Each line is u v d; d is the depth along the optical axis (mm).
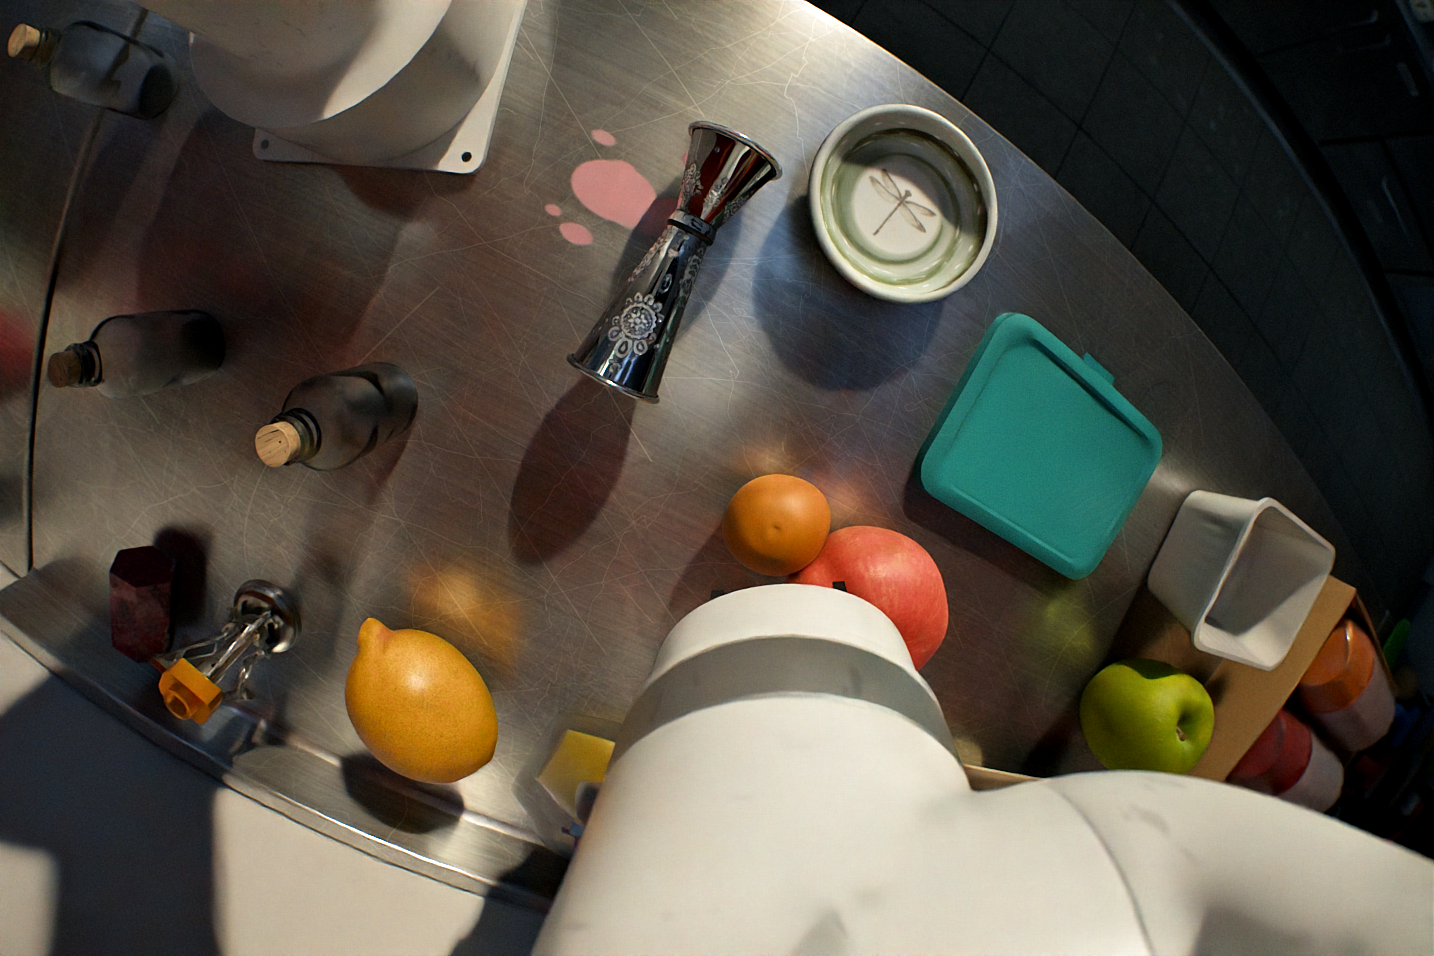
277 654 301
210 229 224
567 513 295
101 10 163
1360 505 1652
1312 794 363
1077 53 1057
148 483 258
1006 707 374
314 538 282
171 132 202
